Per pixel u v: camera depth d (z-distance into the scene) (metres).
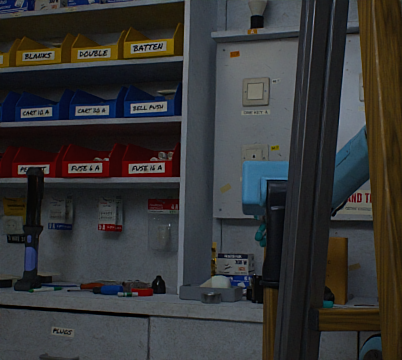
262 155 2.103
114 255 2.325
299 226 0.926
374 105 0.739
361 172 1.340
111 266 2.326
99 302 1.809
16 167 2.207
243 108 2.139
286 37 2.108
